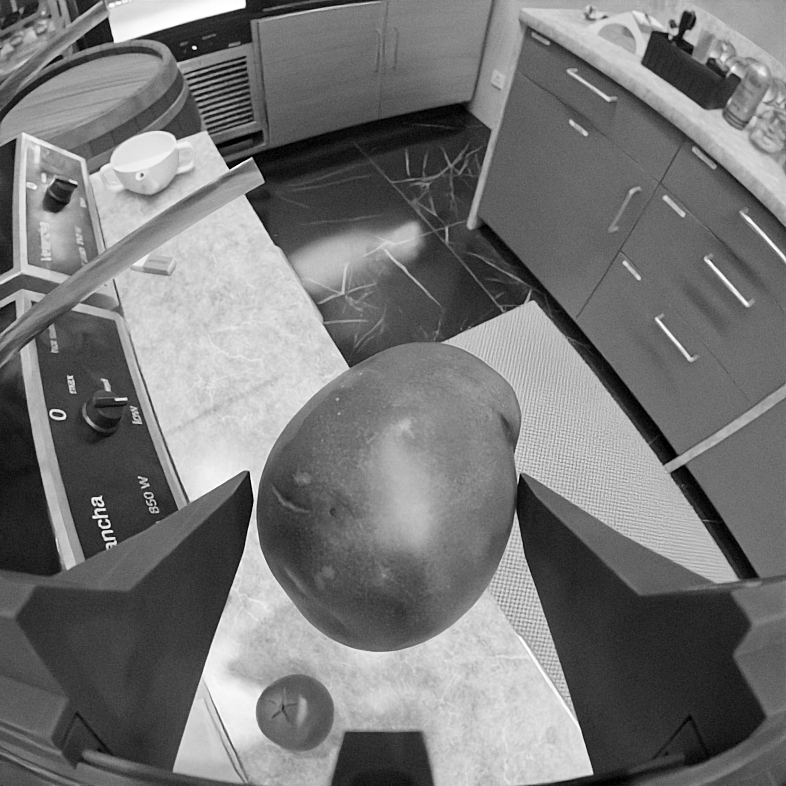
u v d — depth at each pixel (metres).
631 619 0.070
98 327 0.437
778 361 0.993
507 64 2.050
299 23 1.552
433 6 1.741
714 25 1.085
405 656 0.386
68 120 0.974
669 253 1.181
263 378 0.502
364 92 2.002
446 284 1.838
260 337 0.525
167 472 0.400
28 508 0.285
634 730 0.065
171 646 0.079
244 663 0.371
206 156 0.675
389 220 1.983
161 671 0.075
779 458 1.082
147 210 0.612
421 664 0.383
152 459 0.394
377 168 2.152
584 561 0.086
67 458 0.321
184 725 0.081
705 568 1.374
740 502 1.267
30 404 0.324
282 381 0.502
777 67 0.980
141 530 0.338
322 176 2.097
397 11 1.695
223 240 0.591
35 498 0.289
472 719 0.362
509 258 1.936
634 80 0.984
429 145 2.278
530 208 1.611
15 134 0.954
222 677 0.362
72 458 0.325
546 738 0.355
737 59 0.988
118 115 0.957
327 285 1.791
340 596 0.101
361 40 1.751
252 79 1.687
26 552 0.270
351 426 0.110
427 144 2.281
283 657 0.377
